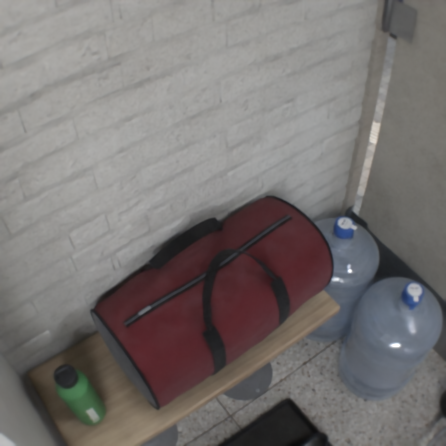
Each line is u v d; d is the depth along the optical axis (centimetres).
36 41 72.1
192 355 104.7
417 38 113.9
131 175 105.2
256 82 108.8
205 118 107.3
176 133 104.9
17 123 80.4
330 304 133.3
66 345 128.7
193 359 105.0
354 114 141.3
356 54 123.9
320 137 138.6
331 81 125.4
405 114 131.6
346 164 157.4
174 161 109.8
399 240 160.1
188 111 102.7
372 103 140.5
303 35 107.8
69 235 104.6
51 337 122.7
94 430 112.5
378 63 129.4
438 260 147.5
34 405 115.6
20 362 121.8
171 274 112.5
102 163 98.1
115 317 105.2
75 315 123.4
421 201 142.7
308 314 131.7
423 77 119.2
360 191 220.4
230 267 113.4
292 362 170.7
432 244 146.8
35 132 83.9
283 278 113.8
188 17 87.2
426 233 147.0
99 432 112.2
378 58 127.9
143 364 100.4
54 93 80.7
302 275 116.2
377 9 116.5
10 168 84.6
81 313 124.3
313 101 125.7
